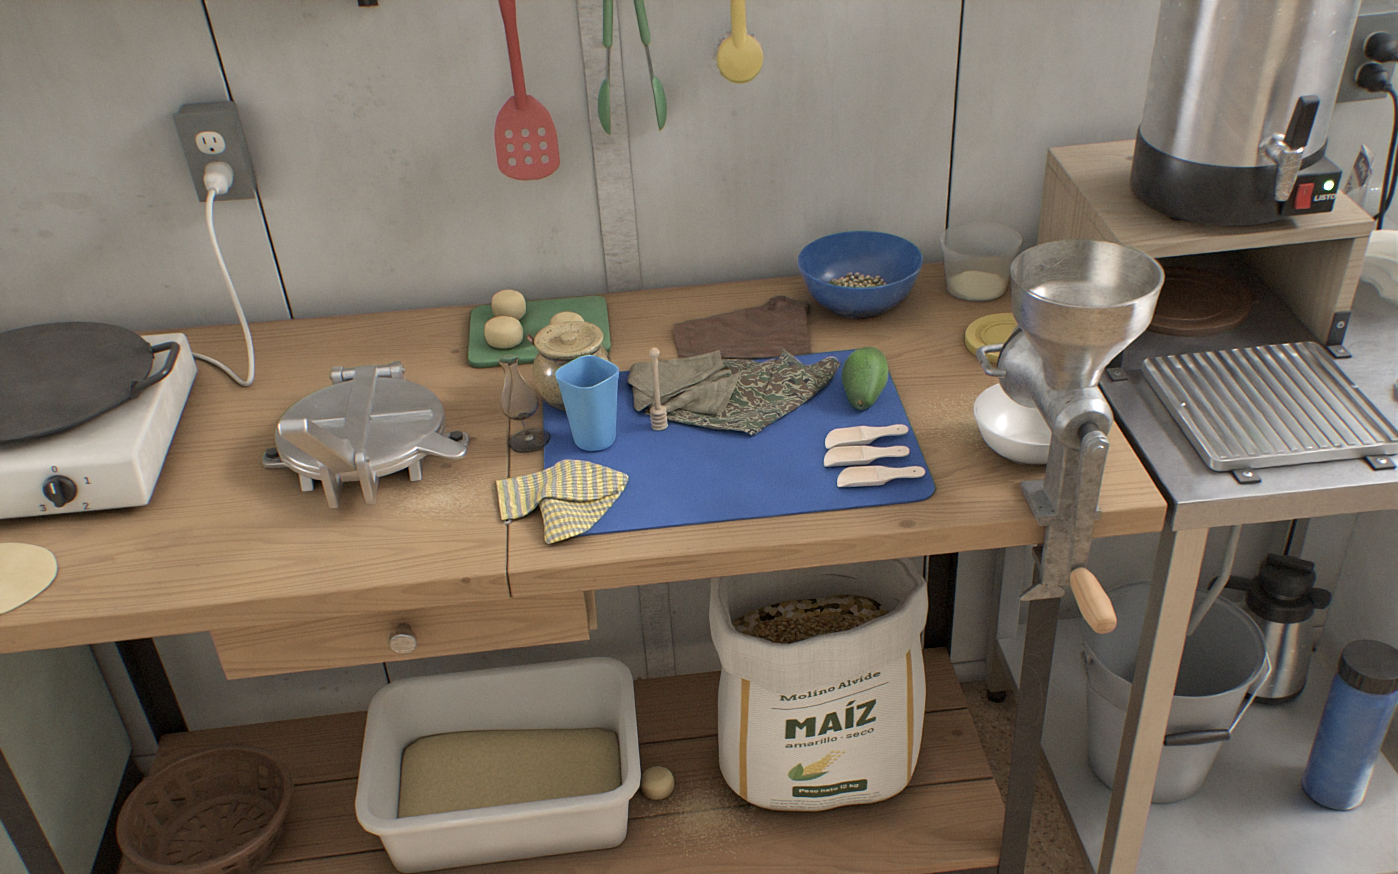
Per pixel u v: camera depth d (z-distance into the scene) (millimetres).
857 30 1808
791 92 1847
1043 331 1360
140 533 1560
